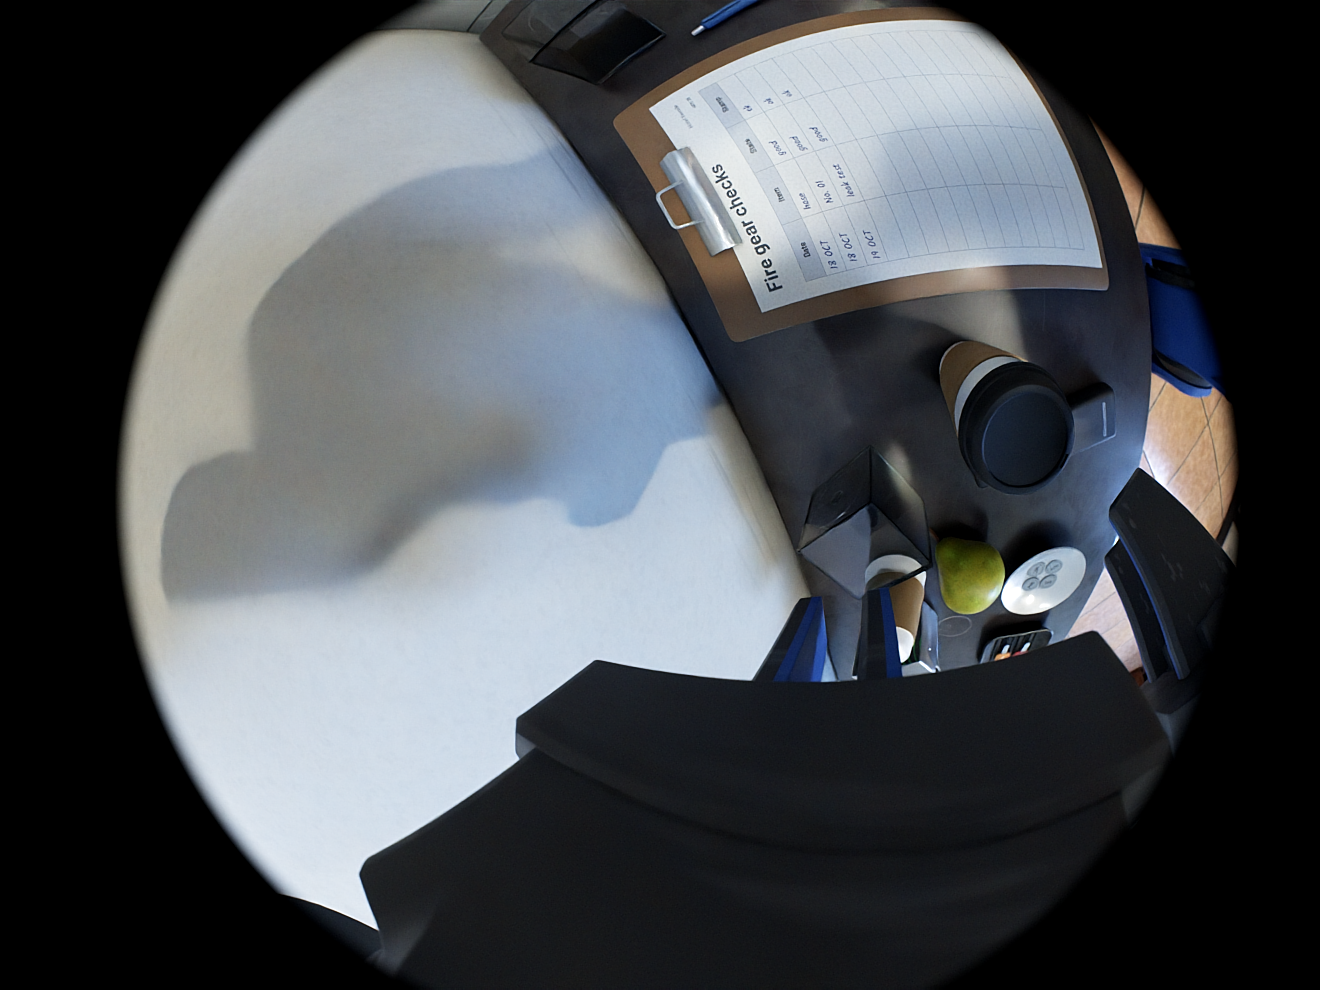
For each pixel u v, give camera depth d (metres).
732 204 0.153
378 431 0.081
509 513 0.122
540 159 0.131
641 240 0.200
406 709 0.072
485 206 0.107
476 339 0.113
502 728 0.100
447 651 0.092
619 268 0.188
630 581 0.168
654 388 0.202
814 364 0.210
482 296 0.114
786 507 0.310
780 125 0.097
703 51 0.061
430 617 0.090
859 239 0.134
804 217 0.140
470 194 0.098
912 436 0.202
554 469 0.141
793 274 0.171
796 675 0.059
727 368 0.246
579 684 0.052
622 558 0.166
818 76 0.056
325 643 0.055
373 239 0.064
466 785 0.078
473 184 0.098
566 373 0.151
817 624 0.084
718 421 0.258
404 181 0.065
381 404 0.082
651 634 0.174
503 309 0.123
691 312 0.227
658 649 0.177
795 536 0.328
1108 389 0.065
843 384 0.208
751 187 0.139
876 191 0.105
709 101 0.096
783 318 0.196
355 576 0.070
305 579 0.054
